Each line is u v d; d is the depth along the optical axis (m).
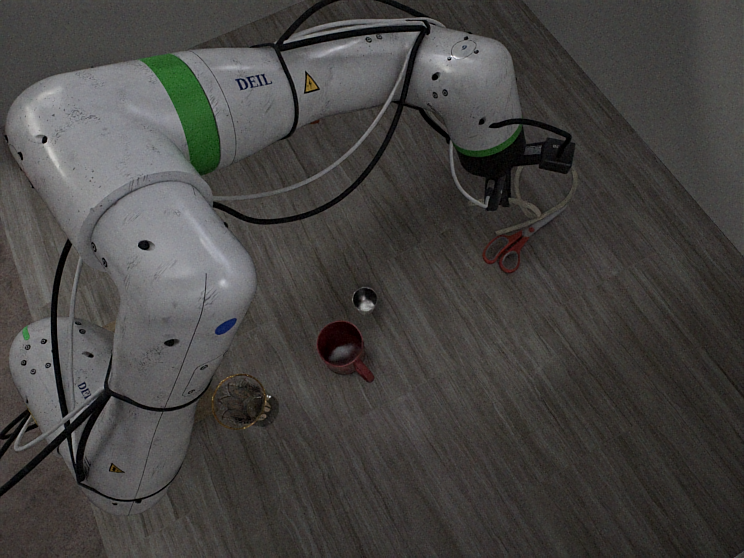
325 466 0.865
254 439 0.883
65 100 0.410
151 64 0.462
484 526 0.829
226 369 0.925
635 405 0.888
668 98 0.961
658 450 0.862
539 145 0.720
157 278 0.368
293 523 0.837
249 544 0.827
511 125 0.650
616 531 0.822
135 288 0.377
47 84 0.422
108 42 1.072
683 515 0.828
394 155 1.071
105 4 1.001
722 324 0.933
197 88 0.470
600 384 0.901
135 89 0.440
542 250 0.991
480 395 0.900
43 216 1.041
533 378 0.908
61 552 1.646
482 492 0.846
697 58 0.869
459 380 0.909
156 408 0.476
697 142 0.949
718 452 0.859
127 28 1.066
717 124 0.893
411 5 1.211
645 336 0.929
